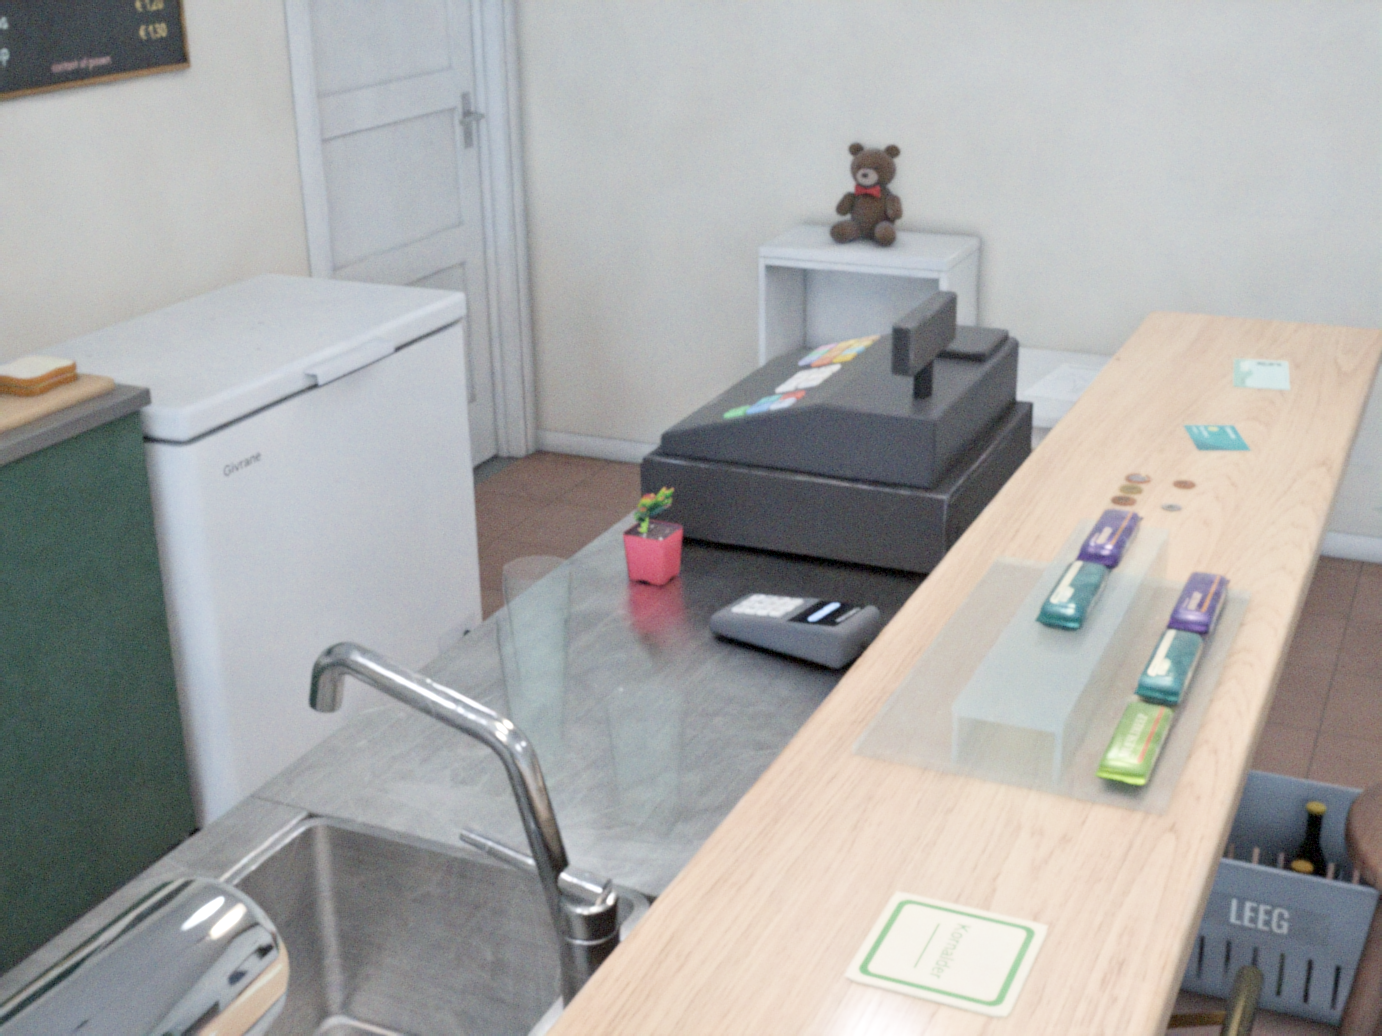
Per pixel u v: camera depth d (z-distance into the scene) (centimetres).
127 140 359.4
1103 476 174.5
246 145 393.5
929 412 200.5
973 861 109.0
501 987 153.3
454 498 372.3
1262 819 293.6
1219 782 117.5
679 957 100.1
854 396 206.9
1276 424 189.0
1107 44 425.8
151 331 338.7
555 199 503.8
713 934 102.1
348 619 342.2
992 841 111.1
